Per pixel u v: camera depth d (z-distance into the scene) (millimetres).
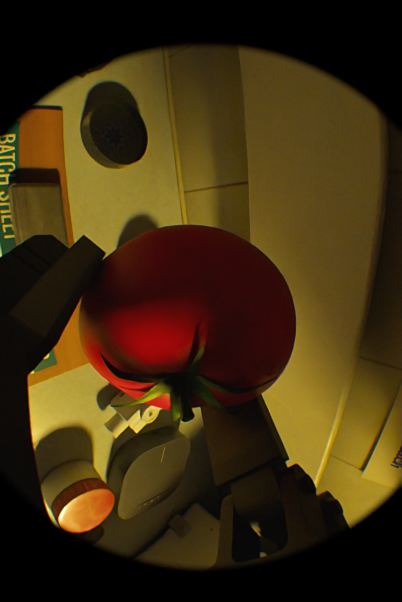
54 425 210
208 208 248
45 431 204
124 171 210
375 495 227
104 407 250
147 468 278
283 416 233
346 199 129
